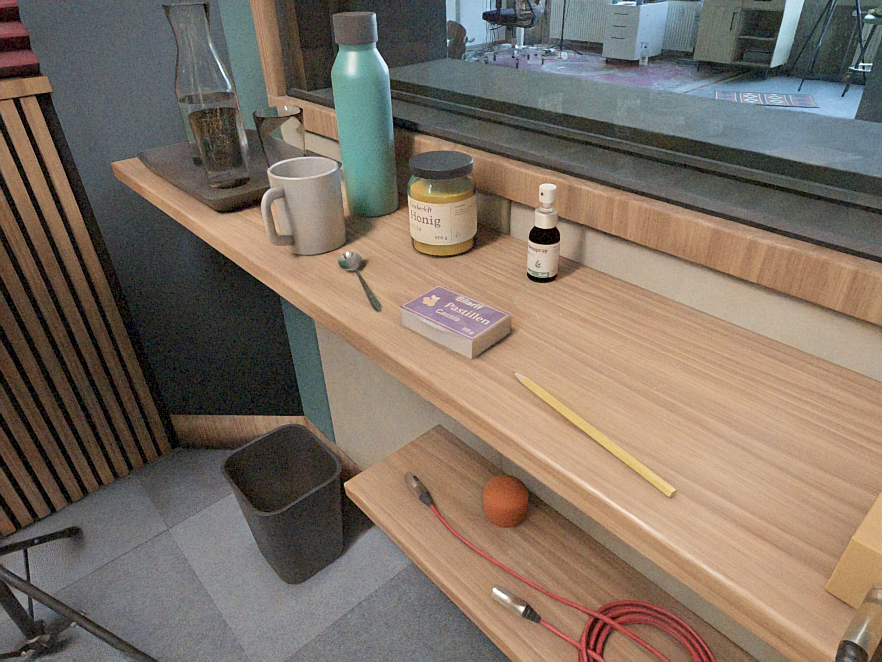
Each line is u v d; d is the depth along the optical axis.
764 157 0.643
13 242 1.263
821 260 0.479
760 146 0.663
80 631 1.286
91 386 1.513
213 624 1.291
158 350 1.553
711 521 0.377
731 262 0.536
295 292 0.652
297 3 1.000
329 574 1.386
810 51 6.034
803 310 0.517
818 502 0.387
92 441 1.554
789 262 0.498
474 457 1.007
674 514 0.382
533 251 0.626
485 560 0.839
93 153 1.270
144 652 1.166
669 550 0.366
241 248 0.739
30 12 1.125
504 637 0.746
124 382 1.549
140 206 1.332
